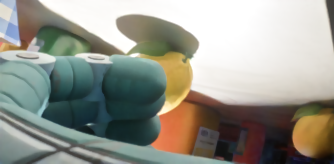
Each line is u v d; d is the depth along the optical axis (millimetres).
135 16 184
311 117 273
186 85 202
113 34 239
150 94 88
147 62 94
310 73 195
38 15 253
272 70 211
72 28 260
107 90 87
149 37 218
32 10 243
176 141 472
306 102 288
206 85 336
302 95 262
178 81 196
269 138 1128
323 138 253
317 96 252
